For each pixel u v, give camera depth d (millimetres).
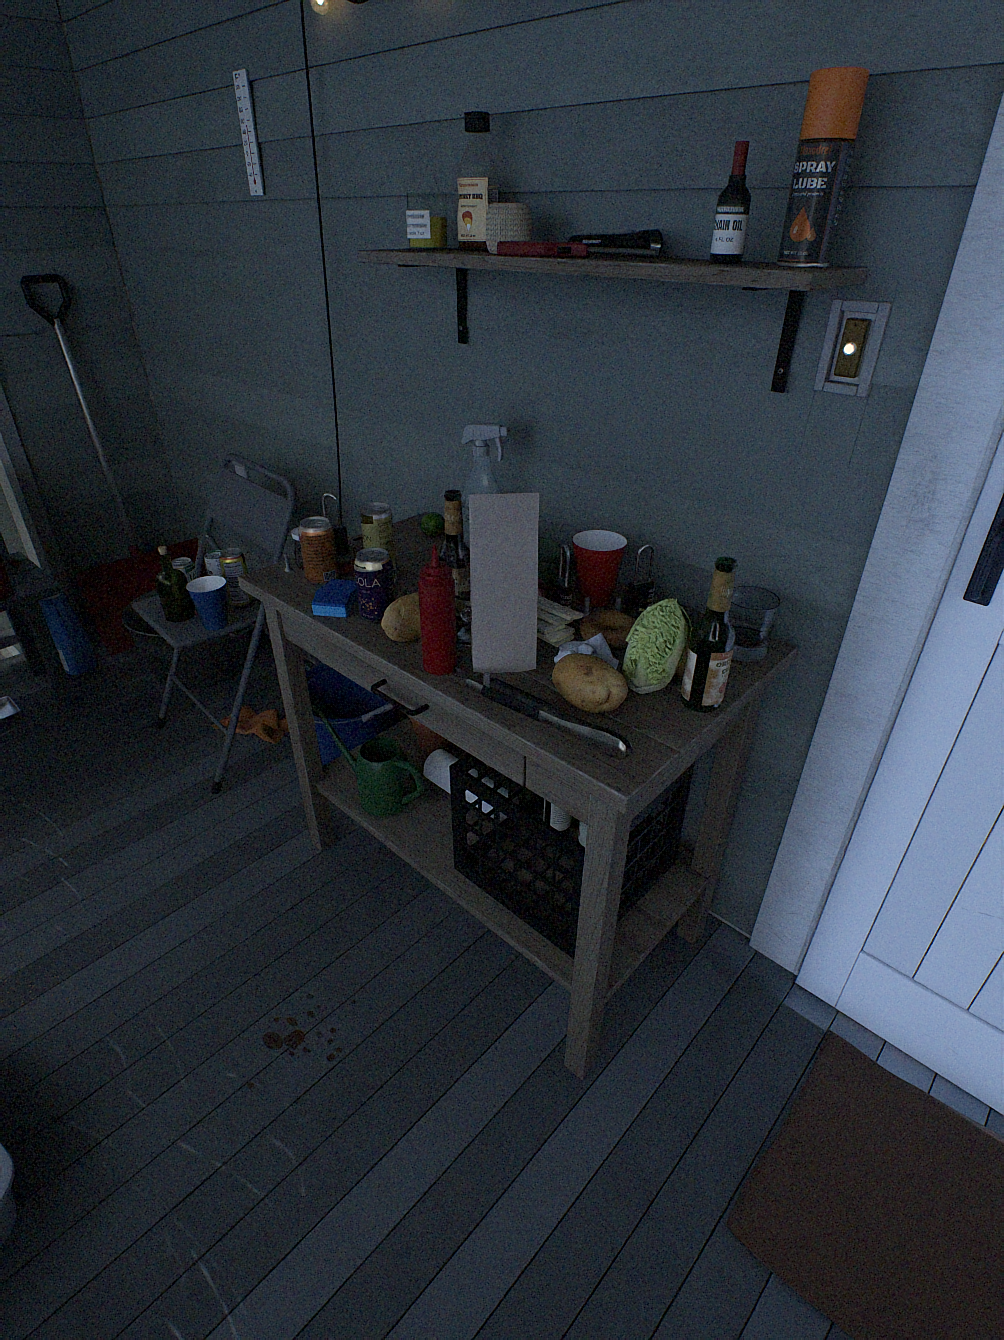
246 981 1496
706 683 1000
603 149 1102
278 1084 1314
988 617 959
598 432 1322
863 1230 1114
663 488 1268
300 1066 1343
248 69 1565
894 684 1115
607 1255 1095
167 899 1672
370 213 1495
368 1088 1310
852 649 1140
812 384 1035
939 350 901
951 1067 1291
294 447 2062
